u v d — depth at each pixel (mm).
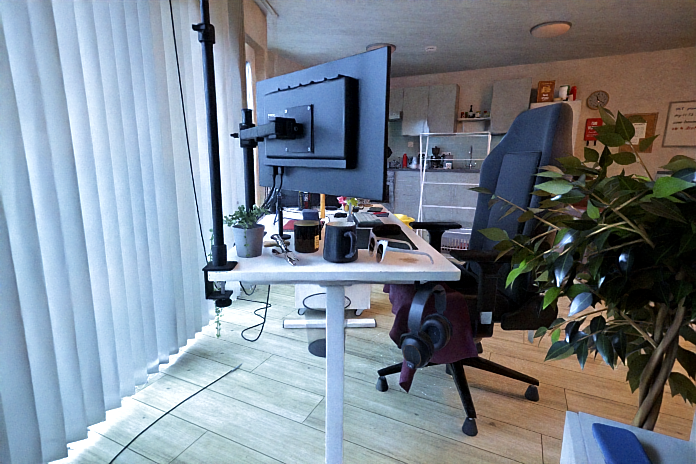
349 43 4386
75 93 1296
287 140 1004
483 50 4635
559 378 1843
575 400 1679
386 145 808
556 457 1359
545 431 1485
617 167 5062
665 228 686
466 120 5740
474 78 5633
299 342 2154
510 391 1731
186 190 2028
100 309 1446
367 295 2447
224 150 2482
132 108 1552
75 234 1310
